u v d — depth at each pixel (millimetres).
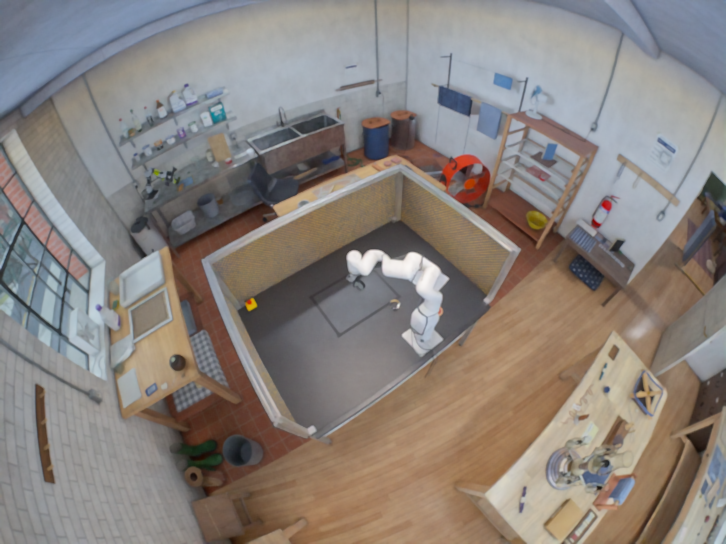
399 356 1754
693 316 1764
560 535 887
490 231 1614
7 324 690
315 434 1479
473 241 1847
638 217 2289
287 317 1957
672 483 1153
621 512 1318
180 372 1660
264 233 1714
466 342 2632
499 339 2622
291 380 1681
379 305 1988
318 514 1755
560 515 967
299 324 1921
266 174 3385
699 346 1375
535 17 2004
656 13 379
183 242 3402
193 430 2153
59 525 379
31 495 341
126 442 1319
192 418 2224
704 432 1249
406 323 1893
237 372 2527
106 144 2343
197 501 1431
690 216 3848
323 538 1625
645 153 1877
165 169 3117
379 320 1917
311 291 2083
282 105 3552
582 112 2311
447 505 1753
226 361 2596
